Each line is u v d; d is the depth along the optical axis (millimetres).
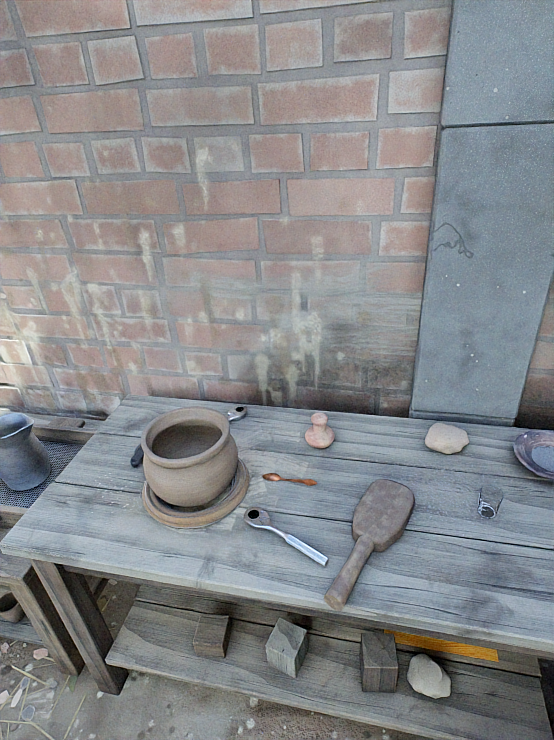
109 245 1135
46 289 1249
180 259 1112
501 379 1017
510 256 880
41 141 1038
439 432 992
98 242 1137
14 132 1038
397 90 839
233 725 1104
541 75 732
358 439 1053
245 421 1135
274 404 1280
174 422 939
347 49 824
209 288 1140
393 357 1123
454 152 810
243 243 1056
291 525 859
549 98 745
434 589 736
